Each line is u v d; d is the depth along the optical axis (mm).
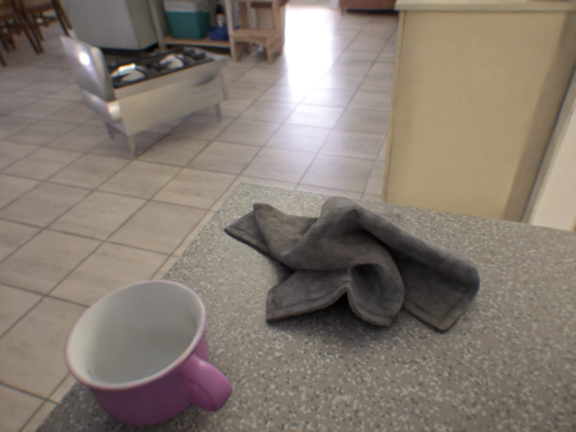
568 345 345
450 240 453
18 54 4570
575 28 1313
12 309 1639
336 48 4199
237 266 438
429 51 1483
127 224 2039
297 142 2634
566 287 393
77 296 1675
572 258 423
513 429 294
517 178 1639
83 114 3164
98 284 1722
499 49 1410
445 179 1740
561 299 382
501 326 362
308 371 337
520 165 1606
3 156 2676
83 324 300
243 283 418
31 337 1526
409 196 1842
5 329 1562
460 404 310
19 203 2235
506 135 1560
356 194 2143
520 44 1383
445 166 1707
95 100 2442
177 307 330
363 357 344
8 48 4786
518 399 311
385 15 5189
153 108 2503
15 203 2236
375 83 3376
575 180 1430
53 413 321
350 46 4228
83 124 3017
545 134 1515
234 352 355
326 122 2845
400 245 380
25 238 1992
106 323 317
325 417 307
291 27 4967
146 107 2472
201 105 2714
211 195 2204
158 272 1760
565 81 1401
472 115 1559
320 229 376
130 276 1750
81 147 2726
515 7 1319
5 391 1361
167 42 4268
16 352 1478
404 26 1464
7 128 3021
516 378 324
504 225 469
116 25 4065
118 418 287
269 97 3257
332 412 309
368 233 411
